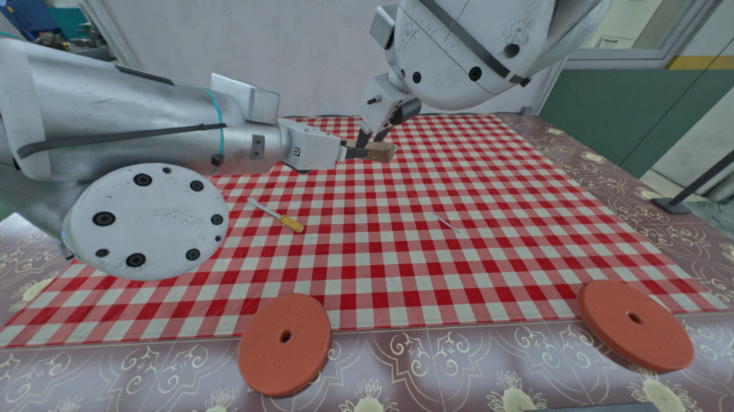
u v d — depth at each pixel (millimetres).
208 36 909
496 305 440
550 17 124
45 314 426
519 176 759
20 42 148
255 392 343
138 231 173
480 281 477
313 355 357
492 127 1045
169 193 191
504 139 957
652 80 1151
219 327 410
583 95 1185
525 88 1109
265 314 402
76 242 153
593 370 364
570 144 927
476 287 467
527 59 133
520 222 603
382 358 376
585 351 384
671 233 577
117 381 352
